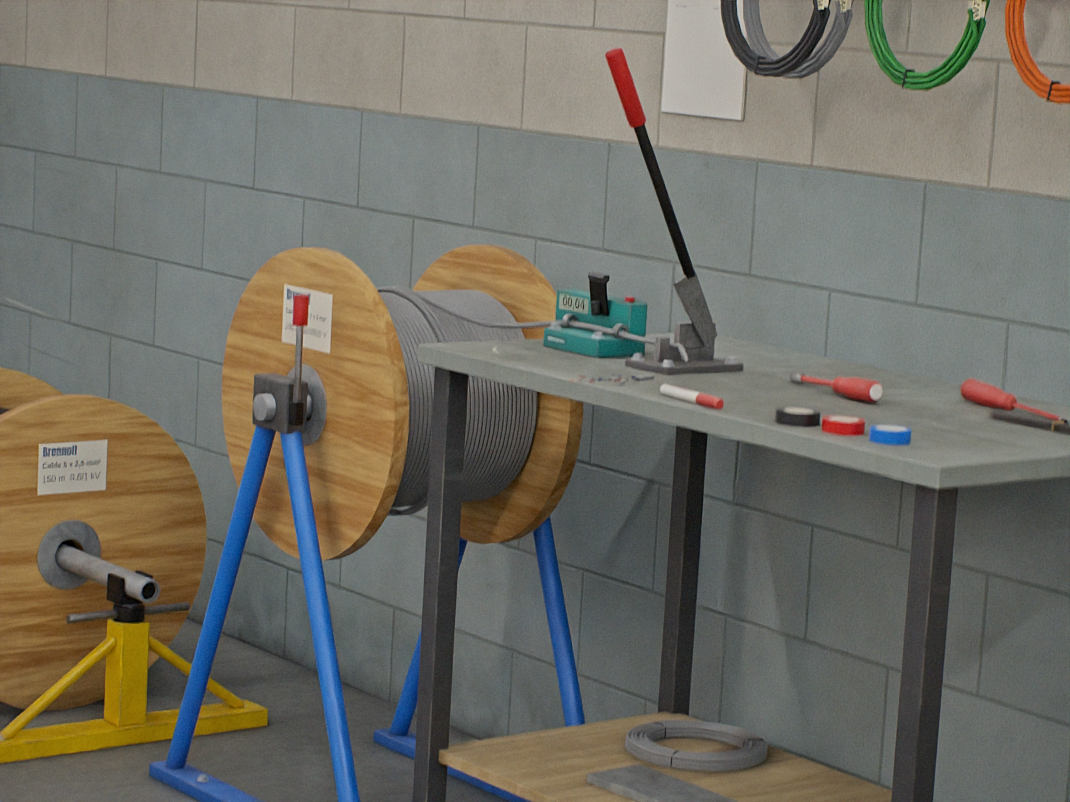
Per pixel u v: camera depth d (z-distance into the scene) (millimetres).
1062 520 4265
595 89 5102
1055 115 4237
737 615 4864
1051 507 4281
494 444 4827
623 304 4431
